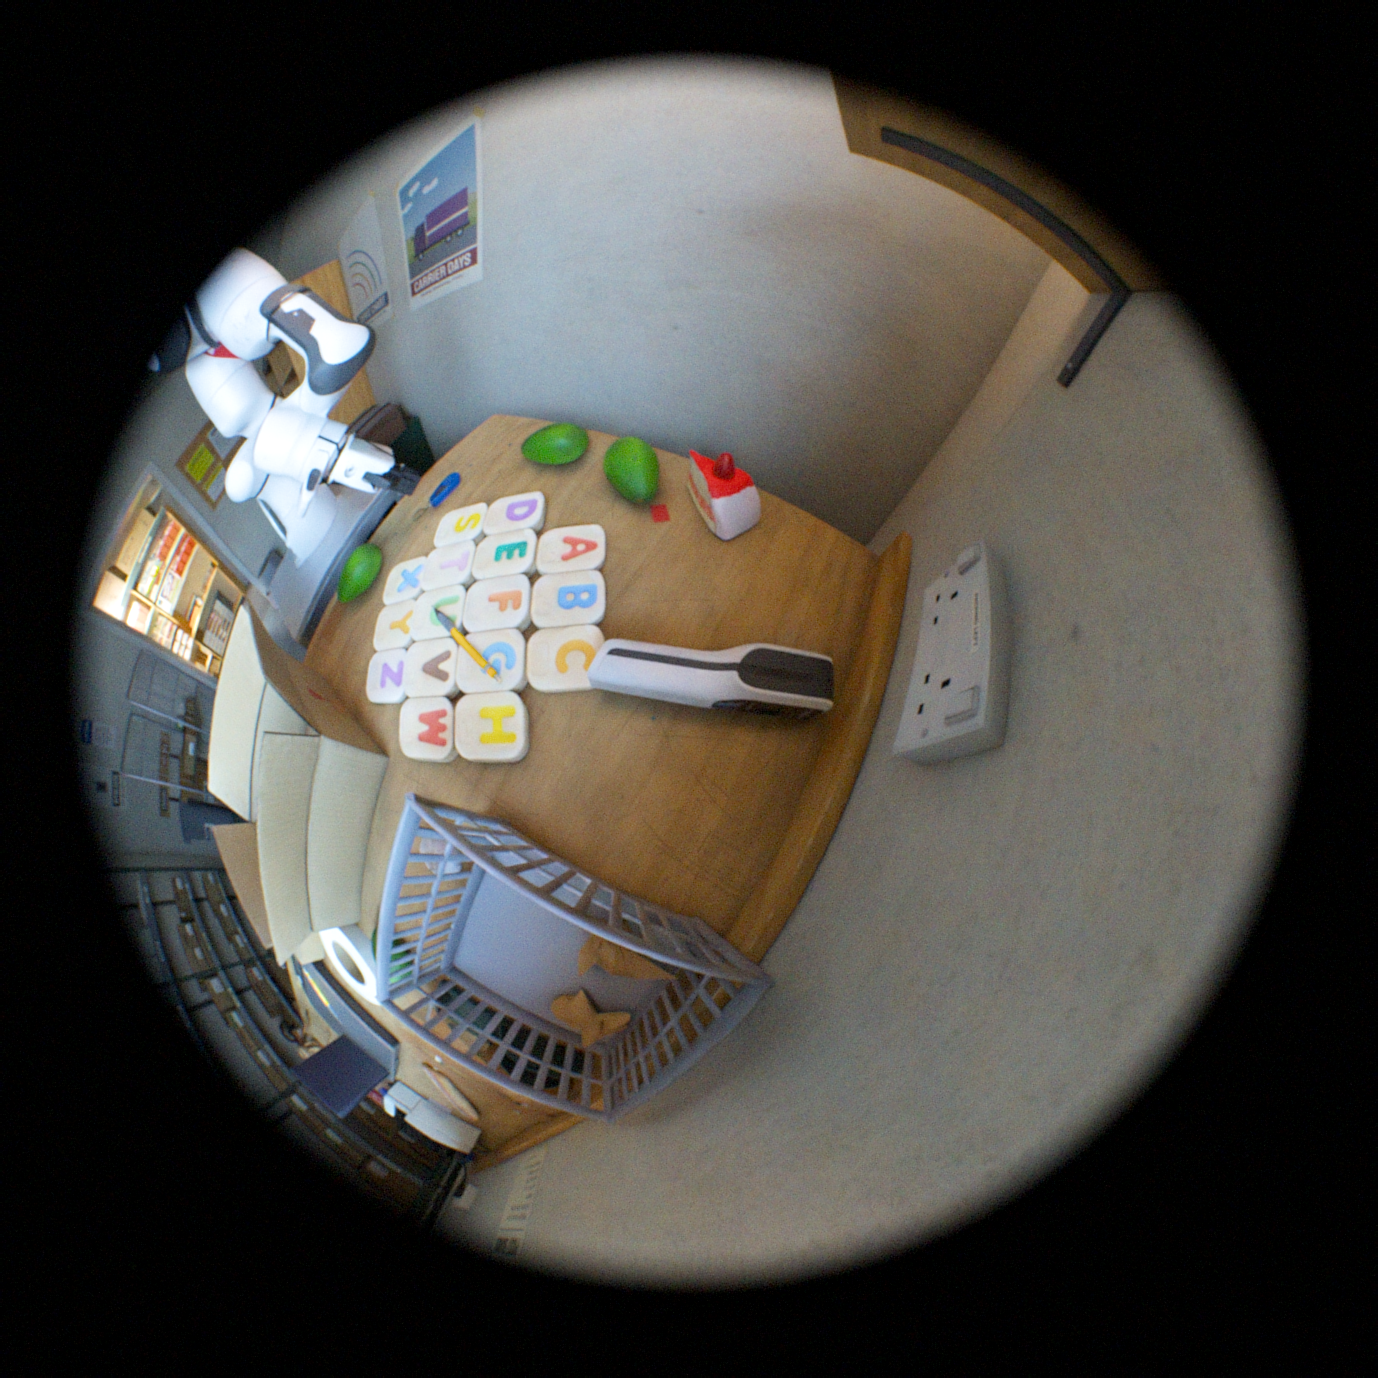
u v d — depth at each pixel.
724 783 0.353
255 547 0.654
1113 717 0.052
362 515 0.388
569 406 0.625
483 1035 0.138
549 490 0.440
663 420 0.595
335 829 0.199
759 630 0.406
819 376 0.376
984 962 0.060
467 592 0.382
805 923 0.227
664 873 0.320
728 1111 0.068
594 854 0.318
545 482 0.444
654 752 0.355
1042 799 0.088
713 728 0.369
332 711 0.253
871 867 0.202
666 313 0.345
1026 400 0.110
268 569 0.839
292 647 1.087
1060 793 0.076
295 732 0.250
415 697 0.319
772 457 0.577
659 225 0.129
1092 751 0.062
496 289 0.255
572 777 0.338
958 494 0.285
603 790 0.338
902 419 0.366
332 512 0.366
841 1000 0.123
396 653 0.339
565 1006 0.230
